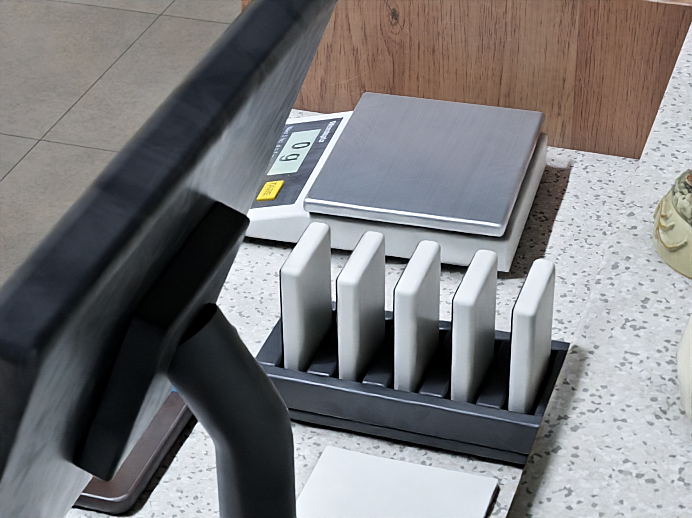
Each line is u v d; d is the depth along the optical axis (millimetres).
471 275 1162
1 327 601
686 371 911
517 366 1152
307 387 1197
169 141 711
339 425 1206
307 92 1598
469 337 1153
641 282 1041
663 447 912
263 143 879
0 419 616
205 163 728
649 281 1042
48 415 668
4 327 601
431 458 1188
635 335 996
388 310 1336
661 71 1475
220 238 797
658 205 1081
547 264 1172
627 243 1078
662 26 1453
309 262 1185
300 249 1191
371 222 1371
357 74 1571
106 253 648
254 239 1423
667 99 1234
